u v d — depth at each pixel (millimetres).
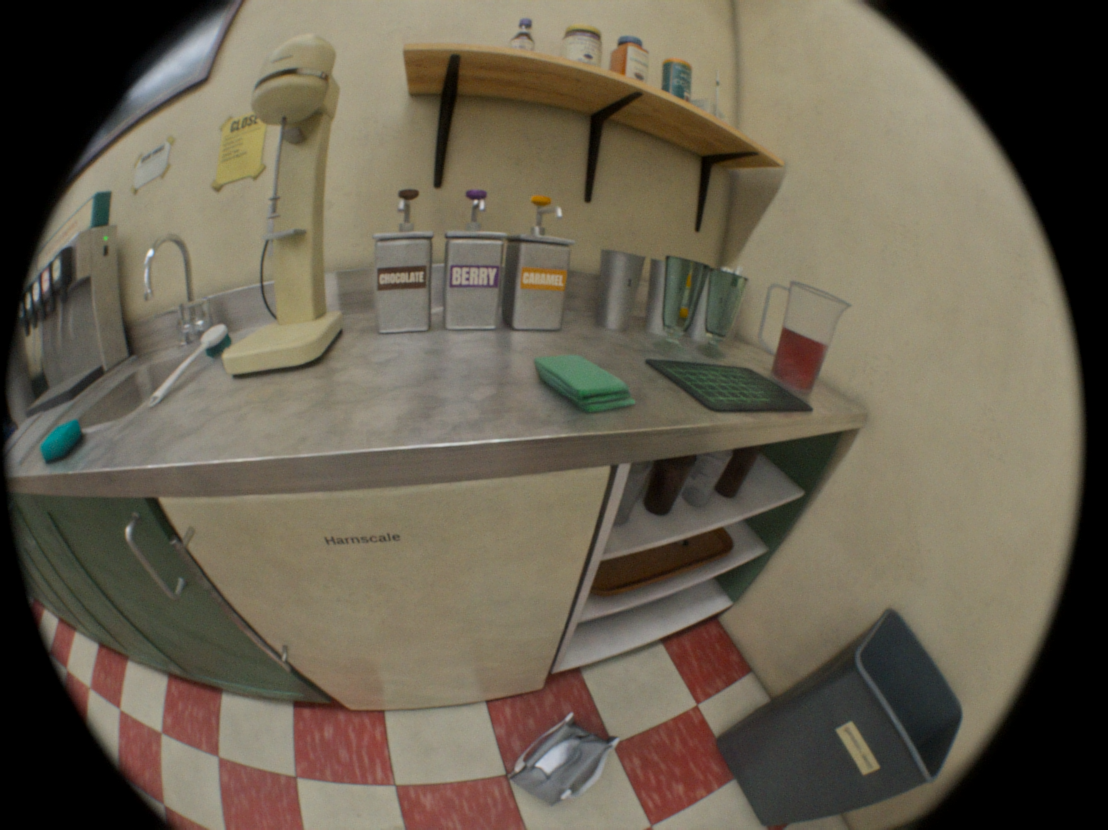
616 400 357
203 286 509
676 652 934
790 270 691
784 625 752
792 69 349
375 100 442
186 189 334
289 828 223
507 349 500
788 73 372
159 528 213
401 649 467
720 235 886
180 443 207
